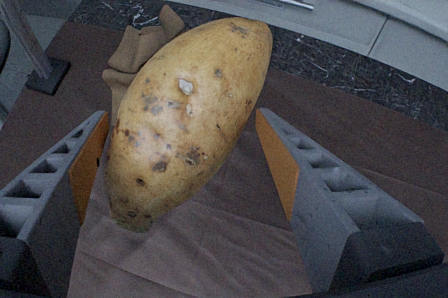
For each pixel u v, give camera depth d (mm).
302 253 101
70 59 509
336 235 77
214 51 135
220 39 138
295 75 508
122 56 477
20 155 444
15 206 75
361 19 591
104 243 405
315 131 473
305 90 497
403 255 63
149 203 138
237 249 409
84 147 113
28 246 63
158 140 133
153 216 144
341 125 478
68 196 95
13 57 1458
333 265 78
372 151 464
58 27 1528
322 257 85
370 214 89
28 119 467
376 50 648
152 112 131
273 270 400
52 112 472
